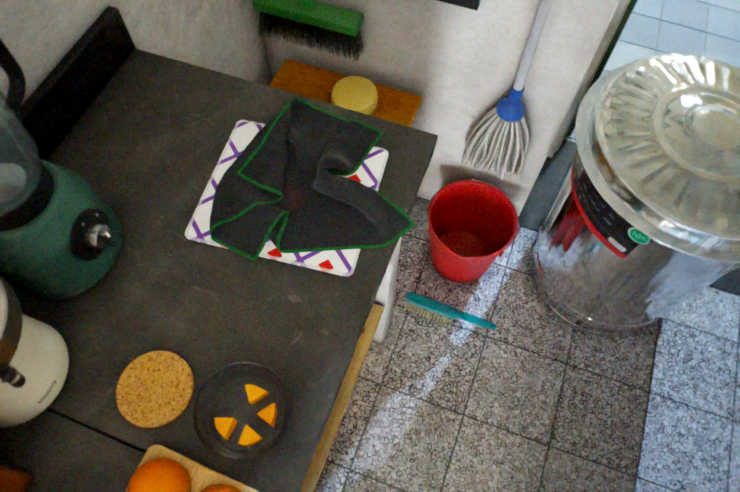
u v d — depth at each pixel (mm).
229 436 685
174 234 825
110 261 778
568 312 1658
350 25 1283
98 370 728
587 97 1299
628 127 1196
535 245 1756
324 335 754
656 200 1114
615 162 1158
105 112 934
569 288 1563
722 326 1710
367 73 1503
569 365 1650
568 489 1489
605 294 1462
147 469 631
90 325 757
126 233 825
